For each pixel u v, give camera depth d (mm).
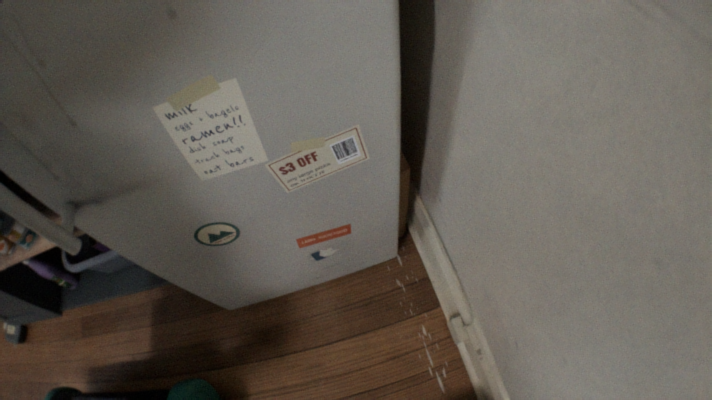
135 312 807
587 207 225
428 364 668
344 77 296
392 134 390
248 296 698
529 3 209
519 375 435
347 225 550
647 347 161
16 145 196
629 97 150
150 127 261
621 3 125
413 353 688
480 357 575
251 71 257
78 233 465
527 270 357
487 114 352
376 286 792
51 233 237
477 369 604
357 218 542
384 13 249
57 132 214
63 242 254
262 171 368
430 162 624
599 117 184
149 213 356
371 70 298
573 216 247
